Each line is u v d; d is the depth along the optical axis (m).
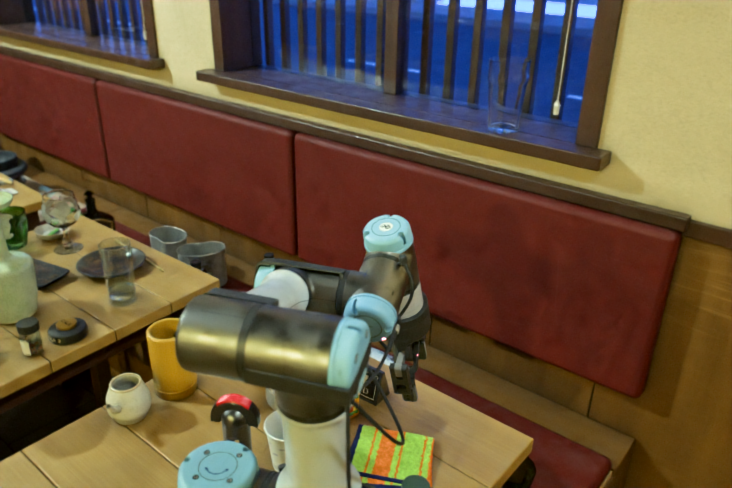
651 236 1.272
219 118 2.026
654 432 1.462
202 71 2.003
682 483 1.458
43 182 2.950
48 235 1.694
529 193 1.431
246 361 0.587
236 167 2.049
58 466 1.011
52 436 1.070
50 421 2.123
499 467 1.014
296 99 1.767
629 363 1.390
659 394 1.424
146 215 2.612
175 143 2.224
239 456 0.748
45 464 1.014
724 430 1.356
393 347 0.962
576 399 1.568
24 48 2.825
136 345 2.077
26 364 1.244
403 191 1.640
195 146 2.155
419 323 0.909
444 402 1.152
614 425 1.523
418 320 0.905
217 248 2.051
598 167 1.286
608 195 1.341
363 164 1.698
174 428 1.089
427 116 1.545
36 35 2.626
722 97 1.160
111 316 1.398
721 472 1.390
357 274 0.802
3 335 1.331
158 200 2.516
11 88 2.920
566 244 1.395
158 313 1.430
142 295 1.478
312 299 0.797
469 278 1.594
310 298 0.796
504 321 1.568
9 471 1.001
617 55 1.252
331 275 0.802
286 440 0.643
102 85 2.413
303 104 1.757
